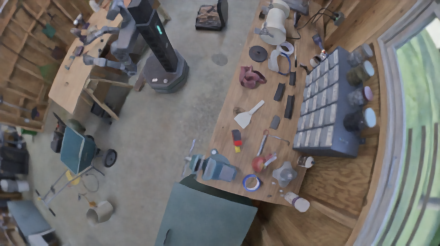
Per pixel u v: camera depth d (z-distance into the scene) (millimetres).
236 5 2182
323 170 792
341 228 431
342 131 496
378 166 340
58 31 1583
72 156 1293
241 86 960
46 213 1408
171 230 781
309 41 1038
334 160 724
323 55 861
